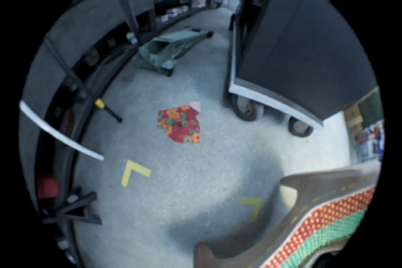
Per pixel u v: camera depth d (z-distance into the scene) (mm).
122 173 515
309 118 413
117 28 818
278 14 127
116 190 476
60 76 186
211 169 577
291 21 125
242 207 519
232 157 606
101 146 542
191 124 638
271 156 627
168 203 498
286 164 619
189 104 677
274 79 357
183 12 1112
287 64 268
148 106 656
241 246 424
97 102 401
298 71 268
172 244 410
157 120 633
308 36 132
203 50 888
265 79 376
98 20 211
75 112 457
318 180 299
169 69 689
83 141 527
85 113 492
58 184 267
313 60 191
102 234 332
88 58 505
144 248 368
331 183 209
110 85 690
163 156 574
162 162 564
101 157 501
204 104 693
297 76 290
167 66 651
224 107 700
